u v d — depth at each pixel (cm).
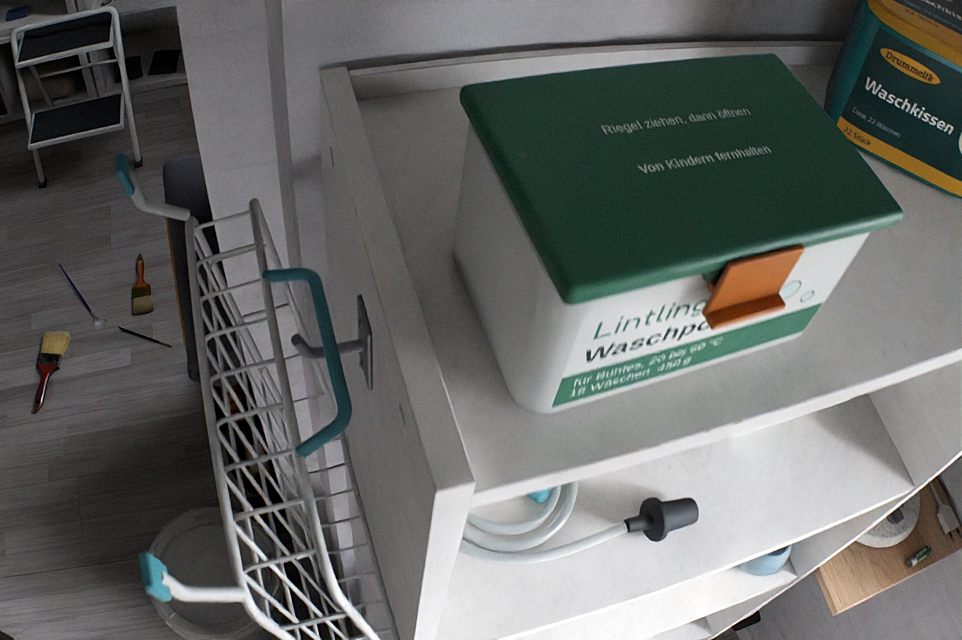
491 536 73.2
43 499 187.1
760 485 78.9
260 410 42.9
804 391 40.2
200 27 62.5
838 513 77.6
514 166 31.7
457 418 37.3
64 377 209.1
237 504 195.3
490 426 37.2
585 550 73.2
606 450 37.1
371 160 43.6
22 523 182.1
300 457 41.2
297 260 69.0
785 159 34.1
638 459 38.2
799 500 78.2
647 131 33.9
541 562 72.1
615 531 74.6
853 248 35.2
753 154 34.0
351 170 43.0
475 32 49.8
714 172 32.9
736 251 30.5
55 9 244.3
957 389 72.3
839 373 41.1
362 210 41.4
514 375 36.5
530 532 73.8
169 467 198.5
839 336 42.6
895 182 51.4
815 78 57.5
